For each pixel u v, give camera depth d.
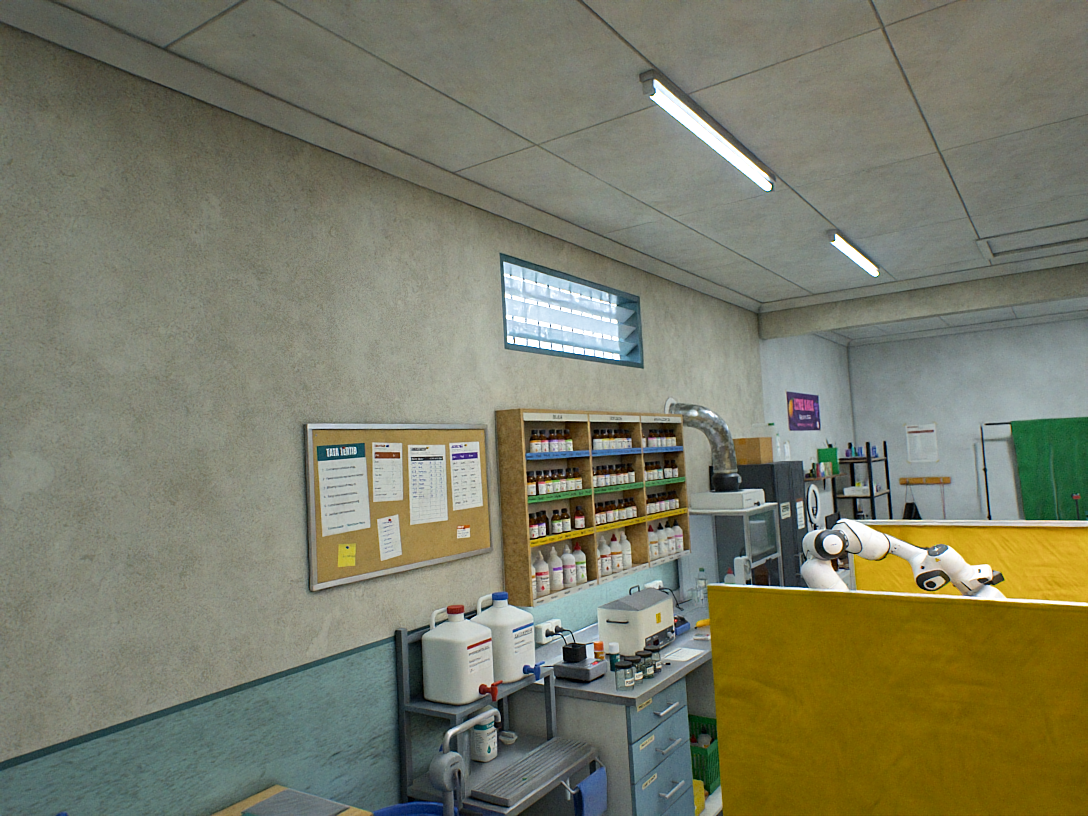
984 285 5.544
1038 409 8.050
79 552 1.916
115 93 2.082
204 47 2.136
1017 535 3.156
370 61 2.244
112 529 1.984
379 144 2.799
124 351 2.043
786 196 3.668
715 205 3.738
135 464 2.043
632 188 3.429
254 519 2.323
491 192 3.350
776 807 1.912
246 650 2.270
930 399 8.602
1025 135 3.110
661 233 4.163
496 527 3.295
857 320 6.013
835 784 1.850
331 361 2.614
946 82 2.598
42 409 1.872
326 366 2.594
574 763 2.837
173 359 2.151
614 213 3.770
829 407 8.208
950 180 3.590
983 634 1.686
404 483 2.840
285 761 2.353
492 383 3.349
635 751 2.951
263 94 2.393
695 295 5.354
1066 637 1.604
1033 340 8.084
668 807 3.140
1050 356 8.001
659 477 4.446
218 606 2.207
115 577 1.981
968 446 8.392
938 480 8.531
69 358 1.931
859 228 4.300
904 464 8.738
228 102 2.346
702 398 5.318
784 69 2.432
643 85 2.393
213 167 2.303
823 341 8.209
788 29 2.203
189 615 2.135
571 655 3.209
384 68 2.287
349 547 2.601
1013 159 3.372
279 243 2.476
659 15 2.091
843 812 1.839
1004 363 8.221
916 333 8.654
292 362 2.481
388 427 2.786
